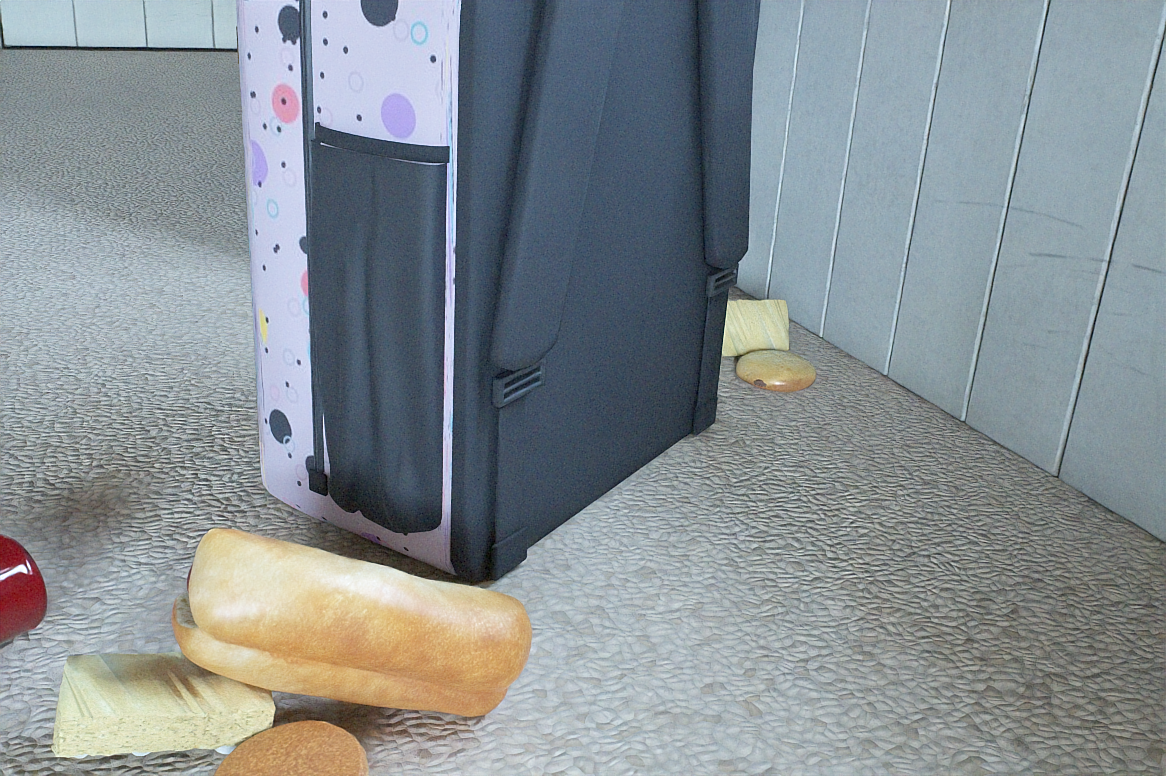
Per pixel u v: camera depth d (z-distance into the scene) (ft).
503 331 1.804
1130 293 2.303
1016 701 1.790
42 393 2.657
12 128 5.468
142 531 2.113
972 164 2.678
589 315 2.088
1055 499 2.449
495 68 1.678
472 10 1.621
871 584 2.087
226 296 3.370
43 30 8.033
